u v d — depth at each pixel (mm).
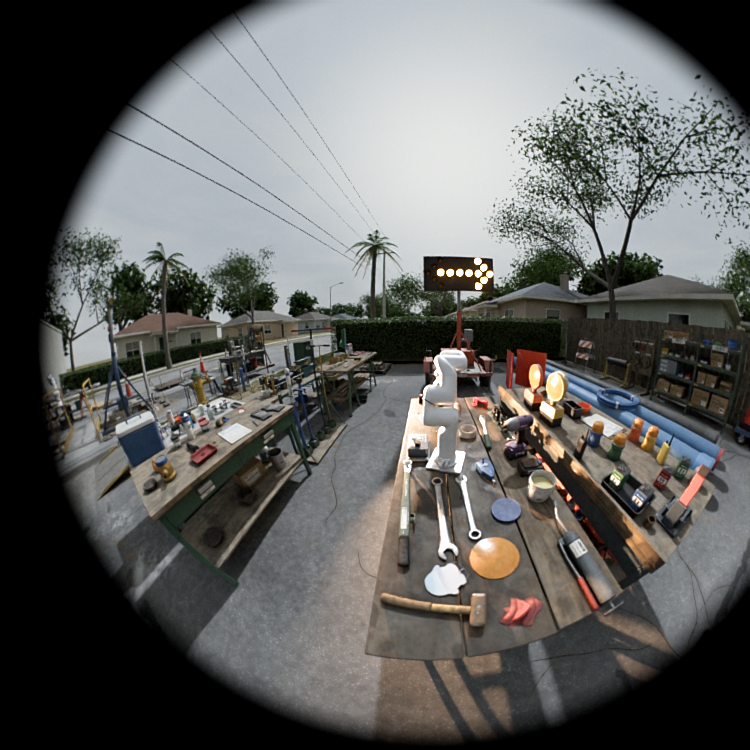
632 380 3390
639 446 600
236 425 915
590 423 979
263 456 1236
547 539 383
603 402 2112
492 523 514
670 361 1907
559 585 193
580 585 160
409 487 700
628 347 3570
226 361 3563
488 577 293
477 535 469
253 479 938
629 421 1578
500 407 1783
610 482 457
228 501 629
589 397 2500
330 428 2438
